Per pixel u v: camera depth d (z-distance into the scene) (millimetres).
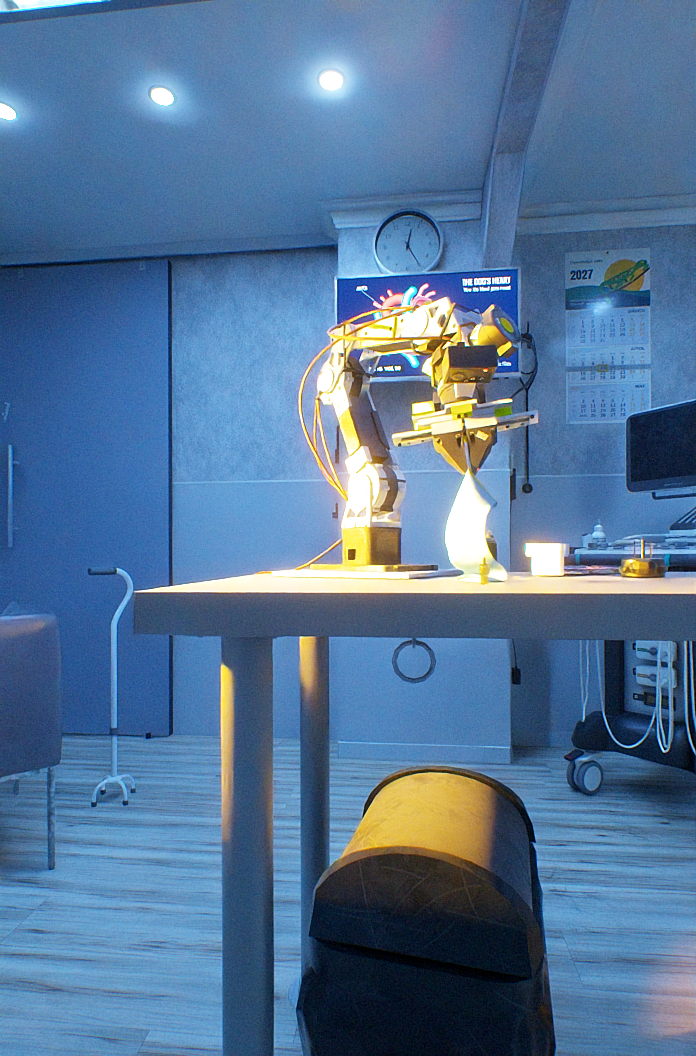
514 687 2699
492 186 2188
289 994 1174
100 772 2386
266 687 674
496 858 728
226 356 2864
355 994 677
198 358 2880
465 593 590
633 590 617
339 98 1938
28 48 1741
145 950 1313
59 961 1279
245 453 2851
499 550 2476
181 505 2880
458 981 641
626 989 1189
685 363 2629
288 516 2821
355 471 1026
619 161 2316
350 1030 667
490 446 818
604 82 1926
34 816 1987
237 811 661
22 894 1531
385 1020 658
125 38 1709
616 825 1903
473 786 910
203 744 2731
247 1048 659
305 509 2812
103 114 2004
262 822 668
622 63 1852
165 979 1223
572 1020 1111
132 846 1780
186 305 2888
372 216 2526
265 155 2214
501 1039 624
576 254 2684
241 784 660
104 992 1187
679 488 2169
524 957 628
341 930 684
